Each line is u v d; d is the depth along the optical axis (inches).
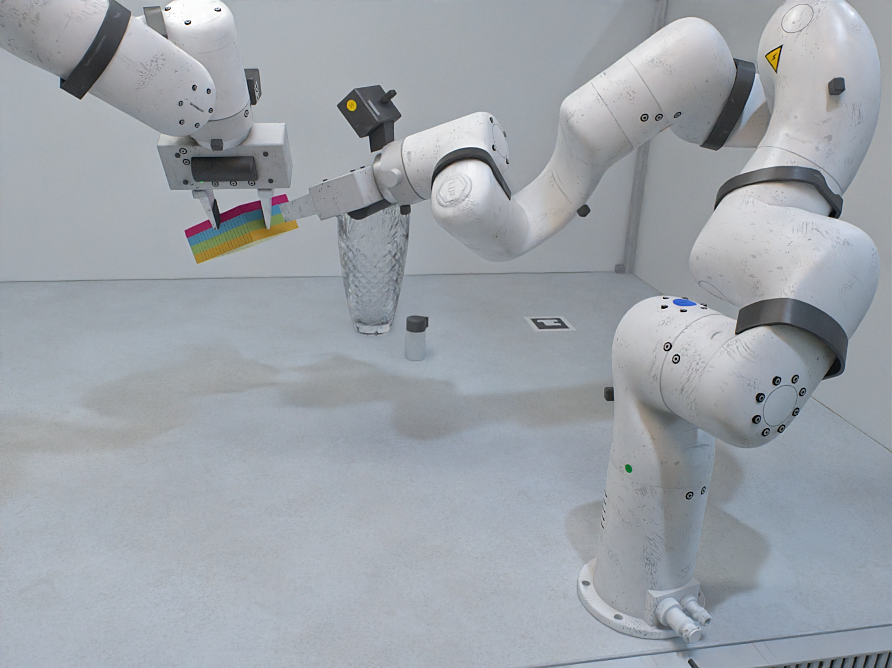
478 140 34.37
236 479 39.63
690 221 66.34
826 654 30.18
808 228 25.25
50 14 25.43
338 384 50.59
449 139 34.92
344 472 40.69
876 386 46.33
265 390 49.31
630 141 32.24
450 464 41.90
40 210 65.33
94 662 28.07
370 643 29.52
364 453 42.59
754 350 24.56
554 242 75.37
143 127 64.71
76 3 25.75
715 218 28.28
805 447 45.40
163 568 33.01
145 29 27.11
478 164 33.65
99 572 32.59
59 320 58.93
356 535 35.72
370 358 54.77
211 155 35.92
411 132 69.14
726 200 28.37
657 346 27.24
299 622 30.39
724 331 25.98
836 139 26.94
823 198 27.30
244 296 65.87
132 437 43.11
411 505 38.15
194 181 36.99
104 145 64.59
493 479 40.69
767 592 33.25
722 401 24.87
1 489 37.91
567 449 43.97
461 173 33.49
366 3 64.84
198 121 30.26
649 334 27.70
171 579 32.38
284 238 70.13
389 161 36.25
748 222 26.89
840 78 26.33
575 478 41.13
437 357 55.45
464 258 74.12
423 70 67.55
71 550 33.85
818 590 33.52
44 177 64.53
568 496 39.50
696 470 28.73
